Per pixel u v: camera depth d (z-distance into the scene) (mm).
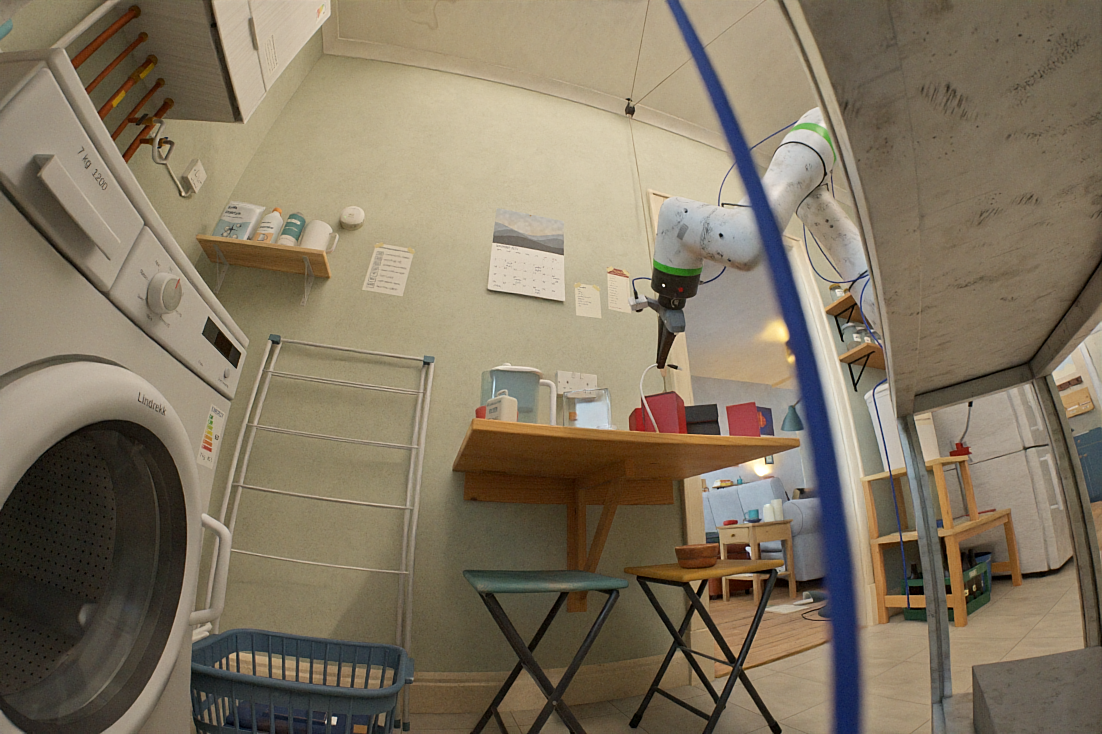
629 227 1922
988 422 1708
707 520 3713
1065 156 188
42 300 221
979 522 1296
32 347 214
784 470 6264
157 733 307
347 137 1653
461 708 930
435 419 1290
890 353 440
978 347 506
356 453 1167
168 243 401
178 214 1053
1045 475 1386
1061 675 268
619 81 2197
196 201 1140
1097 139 166
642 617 1208
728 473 5920
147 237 356
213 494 968
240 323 1196
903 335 385
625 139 2234
